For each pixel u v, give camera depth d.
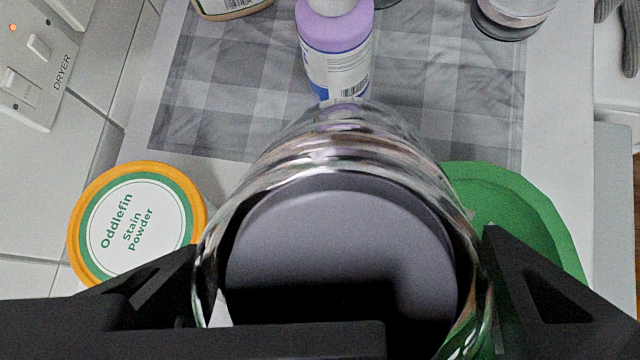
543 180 0.449
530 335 0.101
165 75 0.516
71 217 0.338
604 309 0.104
